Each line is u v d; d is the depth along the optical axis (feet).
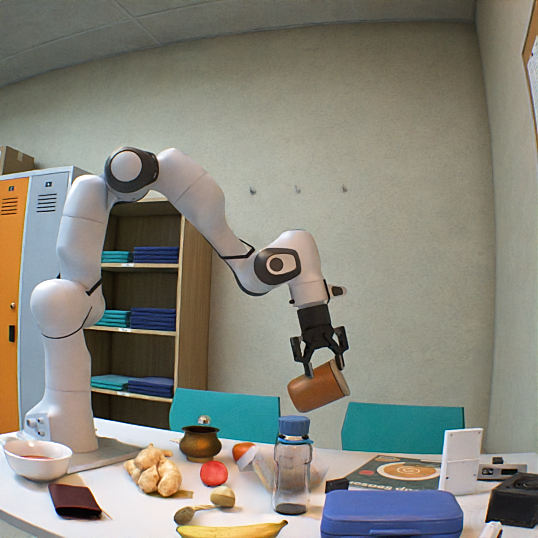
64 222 3.703
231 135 9.401
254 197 9.158
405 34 8.648
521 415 5.043
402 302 8.278
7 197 9.018
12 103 11.226
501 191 7.143
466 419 7.787
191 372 8.457
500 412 6.531
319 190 8.840
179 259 8.149
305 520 2.692
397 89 8.609
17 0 7.588
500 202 7.284
